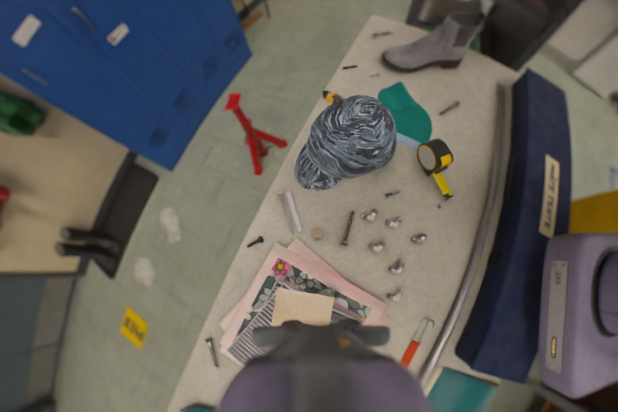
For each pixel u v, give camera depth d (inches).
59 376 43.94
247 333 14.53
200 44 42.21
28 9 11.45
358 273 17.21
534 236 13.12
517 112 17.62
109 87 28.76
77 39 19.55
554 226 12.99
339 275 17.03
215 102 57.97
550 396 24.29
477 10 29.12
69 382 43.41
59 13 15.17
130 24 25.73
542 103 15.49
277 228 18.69
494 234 16.50
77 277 51.20
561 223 12.93
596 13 27.03
